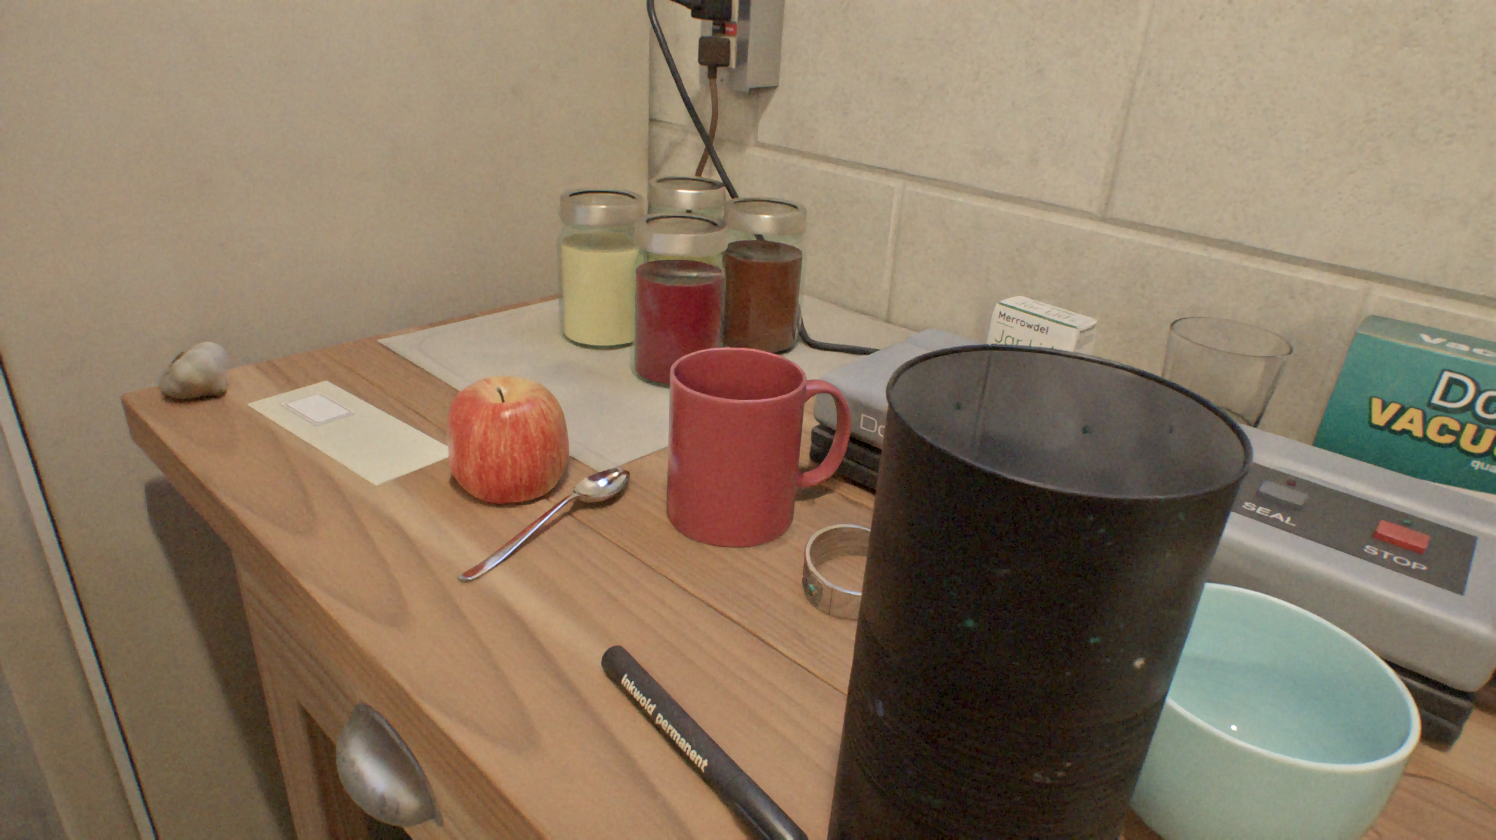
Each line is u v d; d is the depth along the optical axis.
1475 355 0.543
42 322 0.680
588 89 0.965
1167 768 0.332
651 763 0.389
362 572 0.496
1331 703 0.376
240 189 0.749
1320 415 0.689
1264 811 0.315
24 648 0.747
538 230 0.979
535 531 0.543
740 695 0.429
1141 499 0.217
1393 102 0.601
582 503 0.574
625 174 1.041
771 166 0.985
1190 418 0.280
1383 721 0.348
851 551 0.539
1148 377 0.291
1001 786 0.263
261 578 0.541
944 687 0.258
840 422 0.580
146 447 0.659
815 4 0.888
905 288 0.911
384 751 0.504
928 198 0.864
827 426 0.611
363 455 0.610
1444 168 0.593
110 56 0.656
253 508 0.546
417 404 0.687
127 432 0.749
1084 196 0.761
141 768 0.857
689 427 0.514
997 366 0.309
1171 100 0.694
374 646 0.444
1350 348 0.573
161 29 0.673
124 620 0.799
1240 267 0.695
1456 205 0.594
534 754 0.389
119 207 0.691
